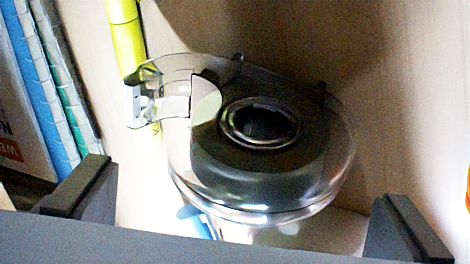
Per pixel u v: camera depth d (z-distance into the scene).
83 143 0.336
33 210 0.120
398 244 0.117
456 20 0.222
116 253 0.062
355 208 0.300
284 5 0.254
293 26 0.258
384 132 0.267
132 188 0.373
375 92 0.257
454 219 0.275
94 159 0.133
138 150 0.350
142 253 0.063
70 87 0.325
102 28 0.308
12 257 0.057
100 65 0.325
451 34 0.226
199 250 0.066
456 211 0.272
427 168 0.266
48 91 0.314
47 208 0.102
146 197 0.372
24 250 0.059
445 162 0.260
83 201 0.111
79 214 0.106
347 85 0.262
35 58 0.303
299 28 0.257
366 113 0.265
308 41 0.258
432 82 0.242
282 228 0.304
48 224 0.067
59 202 0.105
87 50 0.323
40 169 0.349
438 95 0.244
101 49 0.317
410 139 0.262
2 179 0.446
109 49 0.315
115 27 0.283
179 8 0.279
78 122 0.332
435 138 0.256
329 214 0.299
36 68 0.304
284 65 0.271
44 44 0.304
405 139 0.263
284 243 0.291
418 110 0.252
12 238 0.062
